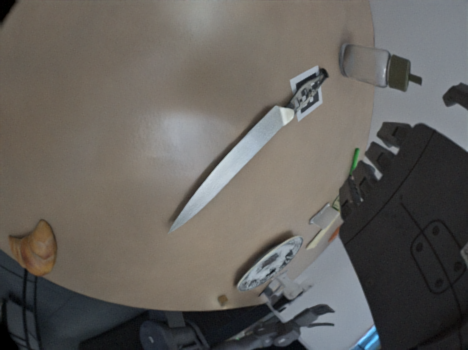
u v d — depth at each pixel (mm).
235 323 1263
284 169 275
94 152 108
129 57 91
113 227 148
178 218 185
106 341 1144
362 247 67
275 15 131
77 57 63
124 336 1248
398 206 55
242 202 254
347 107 307
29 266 52
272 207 314
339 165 425
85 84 79
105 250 152
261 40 142
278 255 475
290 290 616
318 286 1050
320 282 1064
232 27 120
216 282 359
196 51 118
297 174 307
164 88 121
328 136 311
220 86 148
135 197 152
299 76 194
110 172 125
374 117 429
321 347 704
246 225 294
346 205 99
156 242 195
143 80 107
